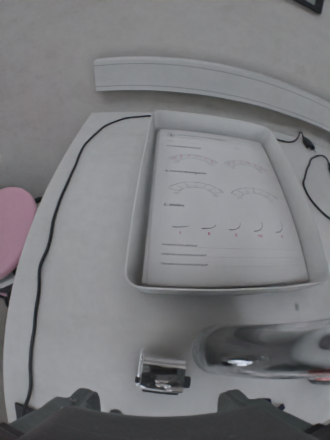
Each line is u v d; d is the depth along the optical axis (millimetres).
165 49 324
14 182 671
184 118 360
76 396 64
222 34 282
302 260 240
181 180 297
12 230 407
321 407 127
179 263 227
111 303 208
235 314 212
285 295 226
